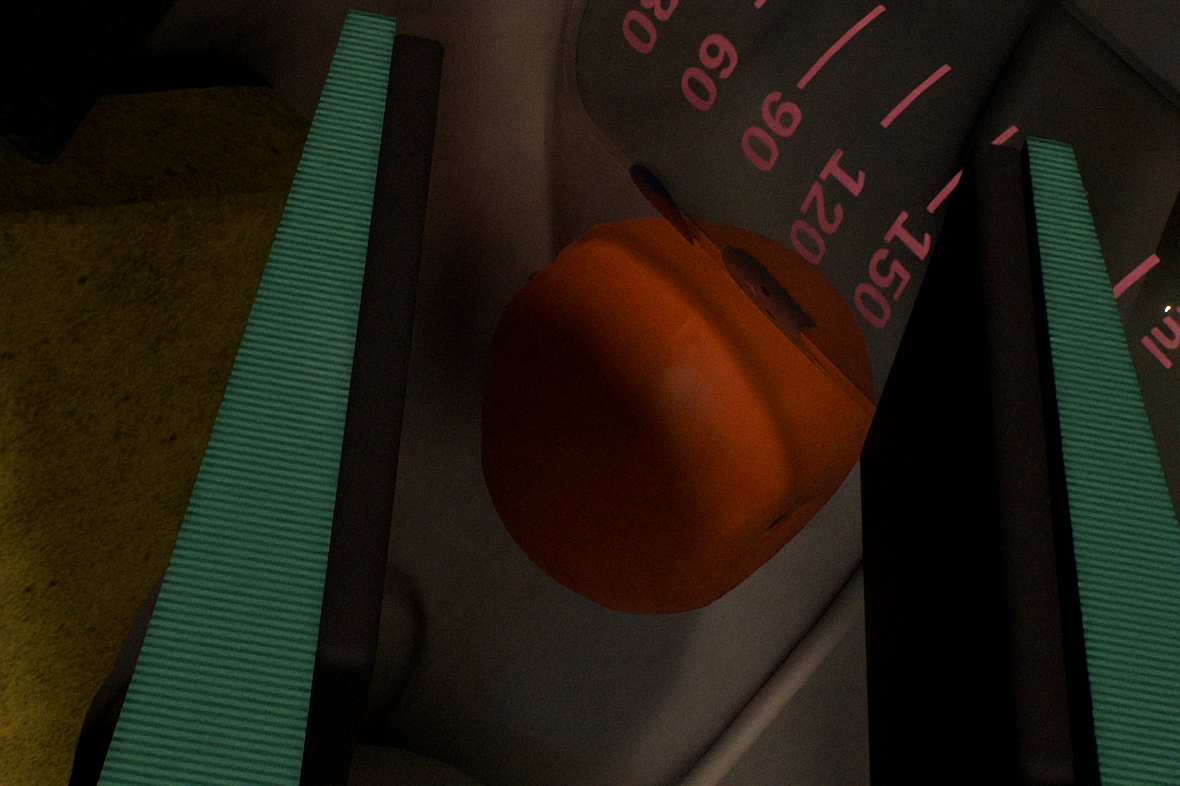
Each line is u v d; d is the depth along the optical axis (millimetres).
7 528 409
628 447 455
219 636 101
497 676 571
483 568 544
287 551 104
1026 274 124
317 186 118
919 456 129
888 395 137
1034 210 126
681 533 459
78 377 397
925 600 124
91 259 384
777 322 441
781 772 672
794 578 618
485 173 471
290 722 99
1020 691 109
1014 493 115
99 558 425
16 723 438
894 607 129
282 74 429
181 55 414
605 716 607
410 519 520
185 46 413
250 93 413
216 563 103
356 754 527
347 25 126
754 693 640
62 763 453
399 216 119
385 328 115
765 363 460
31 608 423
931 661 121
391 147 122
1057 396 118
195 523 105
